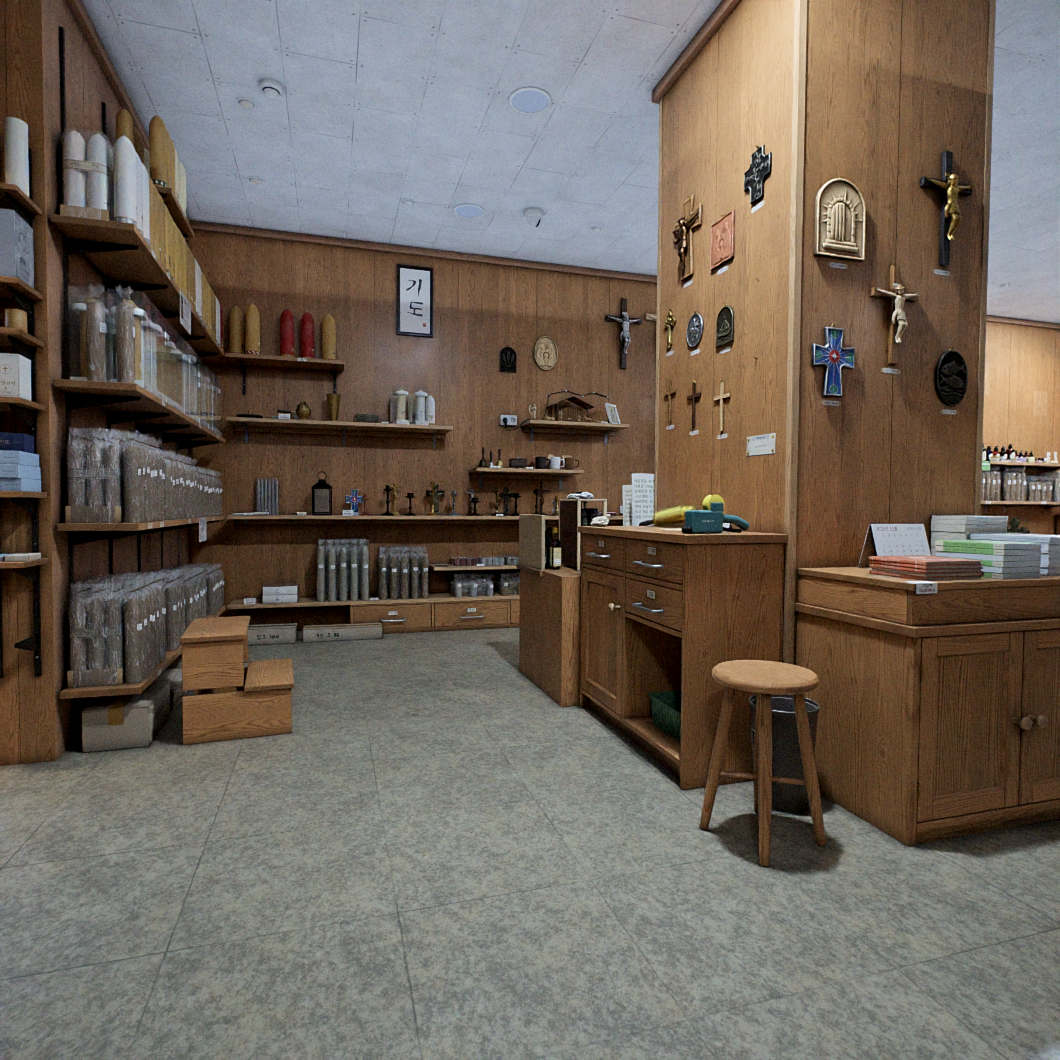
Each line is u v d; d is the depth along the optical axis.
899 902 1.495
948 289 2.302
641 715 2.521
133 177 2.361
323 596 4.478
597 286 5.250
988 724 1.820
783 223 2.168
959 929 1.400
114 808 1.931
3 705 2.234
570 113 3.159
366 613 4.548
